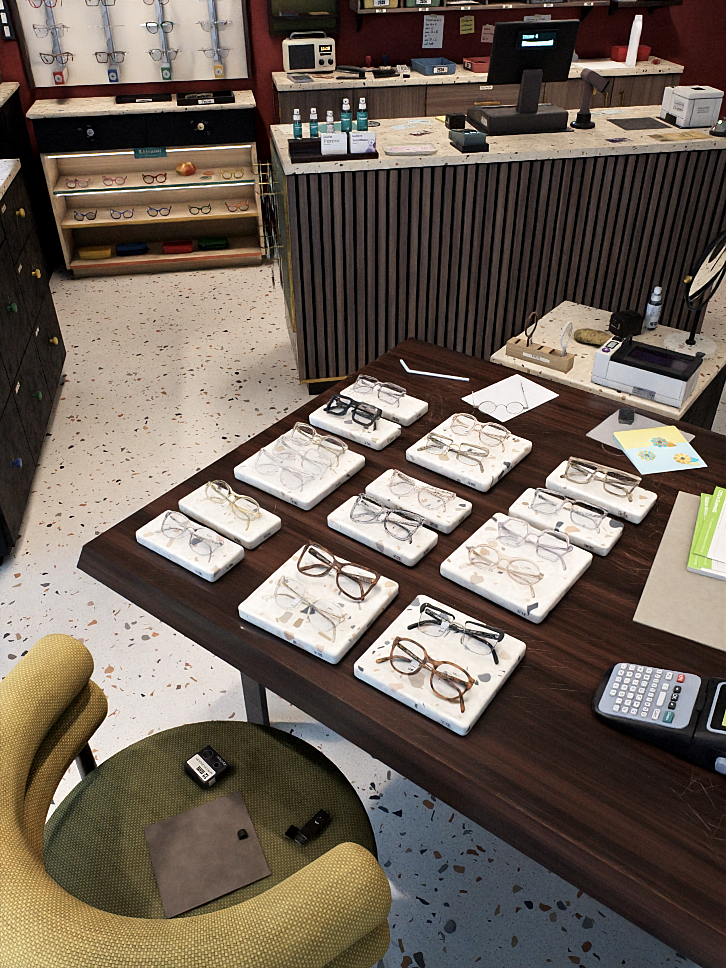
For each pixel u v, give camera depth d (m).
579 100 4.148
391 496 1.442
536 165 2.835
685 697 1.043
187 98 3.918
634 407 1.726
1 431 2.384
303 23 4.008
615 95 4.165
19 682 1.132
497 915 1.601
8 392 2.499
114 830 1.235
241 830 1.221
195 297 4.101
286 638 1.186
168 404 3.235
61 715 1.204
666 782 0.998
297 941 0.856
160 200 4.397
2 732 1.068
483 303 3.116
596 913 1.602
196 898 1.148
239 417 3.148
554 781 1.001
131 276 4.340
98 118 3.835
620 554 1.343
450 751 1.038
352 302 3.021
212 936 0.852
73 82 3.991
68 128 3.838
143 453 2.951
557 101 4.133
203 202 4.400
